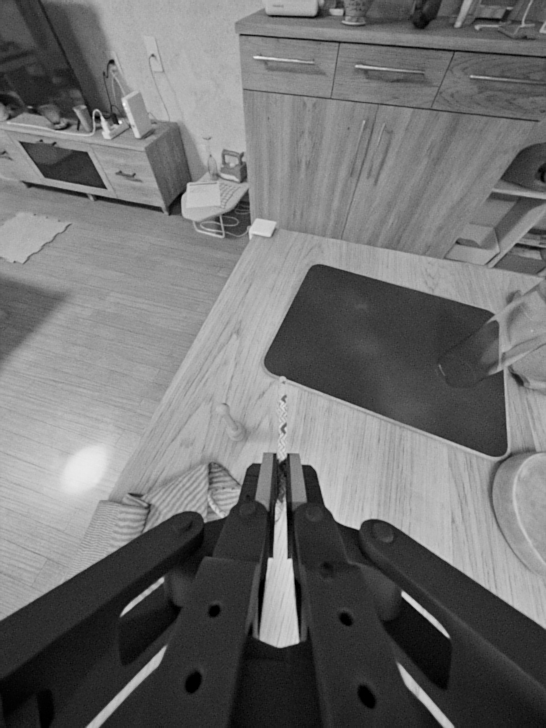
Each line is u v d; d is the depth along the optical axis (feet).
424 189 3.782
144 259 4.986
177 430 1.026
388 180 3.820
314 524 0.225
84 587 0.168
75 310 4.311
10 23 3.885
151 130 4.733
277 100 3.418
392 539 0.209
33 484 2.962
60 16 4.277
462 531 0.858
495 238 4.789
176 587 0.208
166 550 0.197
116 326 4.144
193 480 0.888
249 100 3.504
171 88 4.665
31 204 5.951
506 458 0.979
